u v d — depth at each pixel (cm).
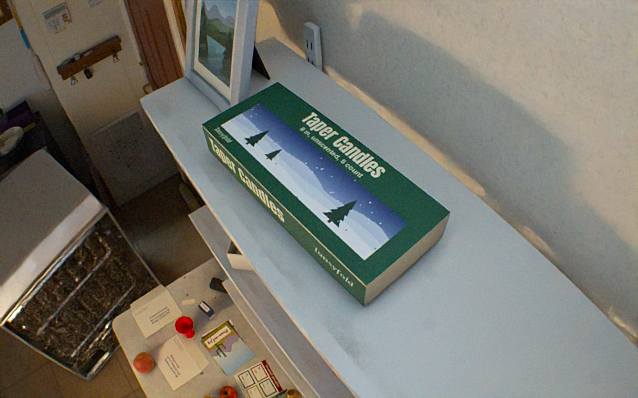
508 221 46.5
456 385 33.1
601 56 26.9
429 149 52.7
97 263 181.9
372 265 34.9
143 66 215.8
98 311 192.4
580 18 26.8
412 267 40.4
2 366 205.6
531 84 34.6
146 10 150.0
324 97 56.0
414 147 50.1
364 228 37.1
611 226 33.7
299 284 39.7
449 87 43.9
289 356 63.7
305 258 41.4
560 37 29.3
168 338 151.4
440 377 33.7
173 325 154.8
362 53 53.6
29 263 147.5
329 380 61.1
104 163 254.1
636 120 26.8
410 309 37.8
